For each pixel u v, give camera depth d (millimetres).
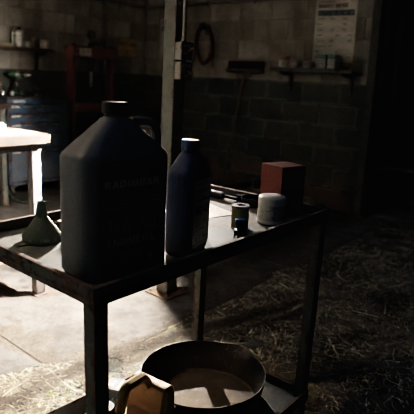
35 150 2526
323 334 2446
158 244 958
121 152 866
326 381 2048
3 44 4661
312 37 4838
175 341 2316
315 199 4887
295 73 5012
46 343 2221
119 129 874
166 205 1039
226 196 1562
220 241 1167
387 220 4662
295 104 5065
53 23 5209
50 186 5351
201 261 1020
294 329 2485
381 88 4561
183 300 2744
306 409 1861
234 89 5505
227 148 5689
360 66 4583
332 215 4724
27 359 2084
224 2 5379
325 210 1417
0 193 4459
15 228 1184
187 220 1025
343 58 4669
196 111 5889
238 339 2363
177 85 2545
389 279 3200
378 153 4950
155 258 960
